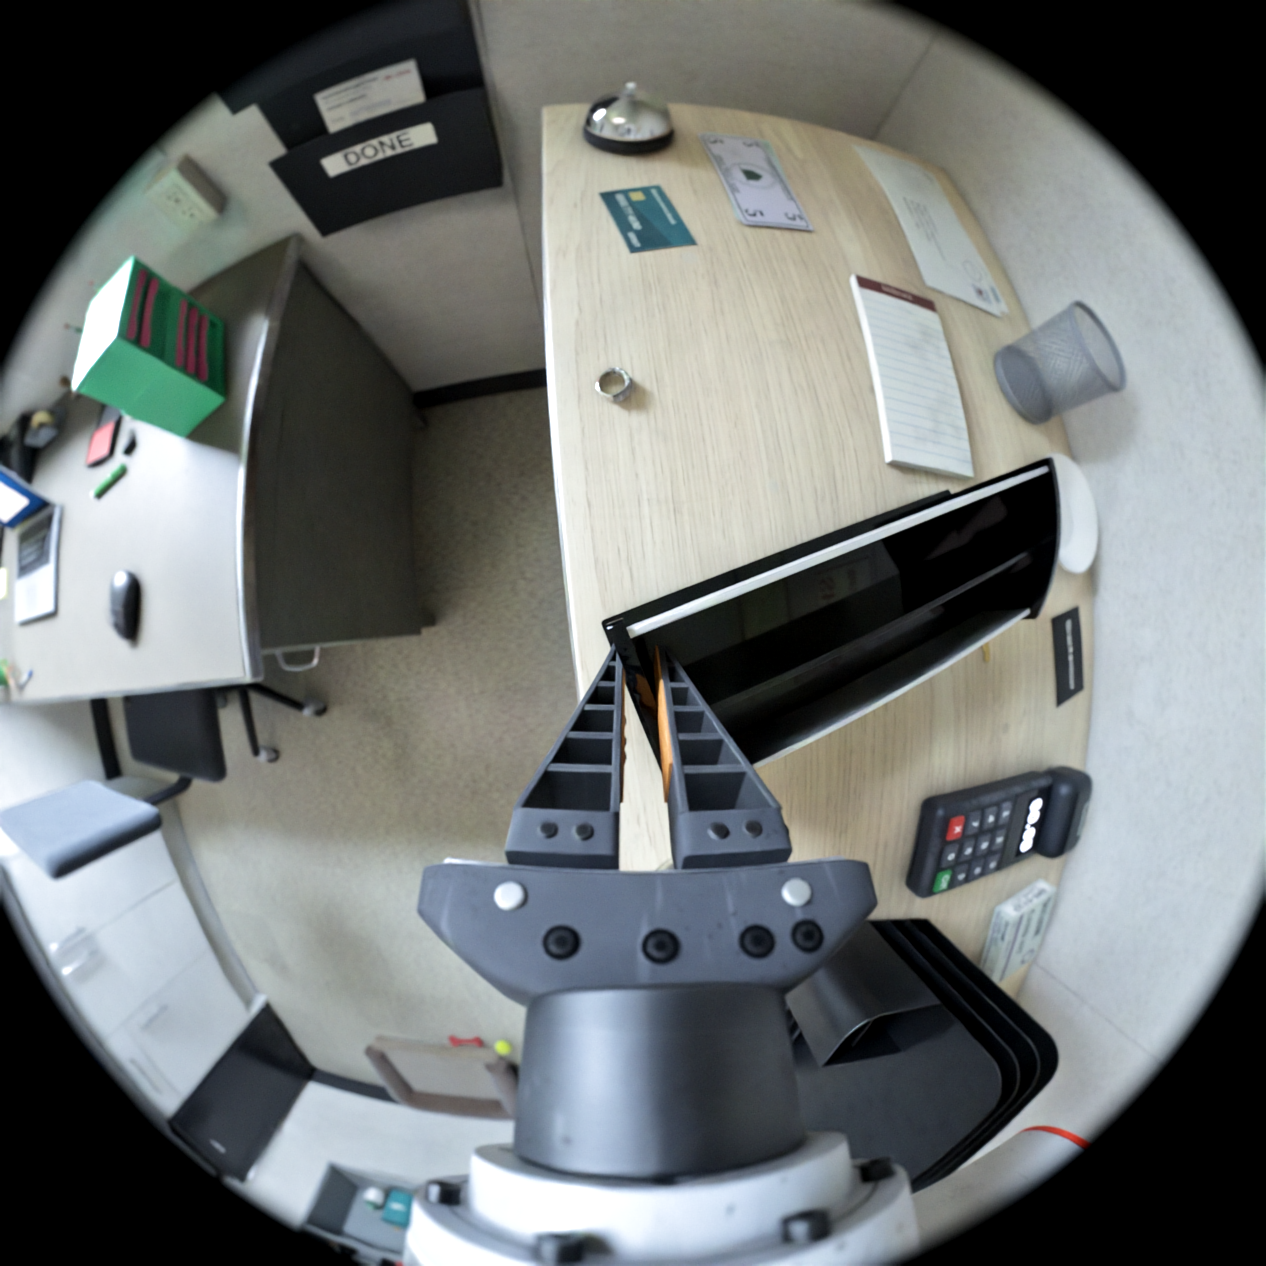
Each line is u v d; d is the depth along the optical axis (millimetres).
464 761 1151
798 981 59
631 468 239
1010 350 249
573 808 115
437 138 276
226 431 381
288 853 1124
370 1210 479
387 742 1135
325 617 606
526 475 1131
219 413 378
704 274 236
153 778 1070
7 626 332
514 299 723
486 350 892
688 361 238
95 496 351
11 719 503
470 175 353
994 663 259
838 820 255
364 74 162
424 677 1136
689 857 86
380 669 1127
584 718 133
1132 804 211
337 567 647
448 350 855
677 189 231
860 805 256
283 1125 734
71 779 759
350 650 1119
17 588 322
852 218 239
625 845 247
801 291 240
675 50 210
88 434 347
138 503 371
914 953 216
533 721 1158
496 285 668
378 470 801
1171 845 157
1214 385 92
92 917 492
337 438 633
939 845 231
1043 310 231
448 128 265
